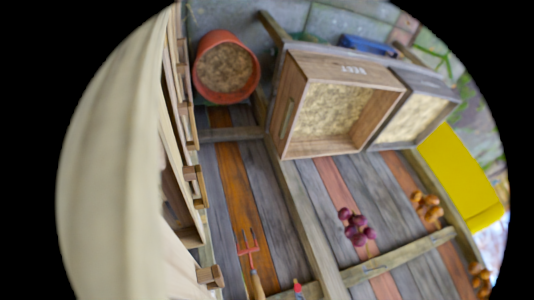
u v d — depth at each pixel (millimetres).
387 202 1093
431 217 929
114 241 54
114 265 51
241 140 1069
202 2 705
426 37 1130
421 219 1095
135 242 58
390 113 877
